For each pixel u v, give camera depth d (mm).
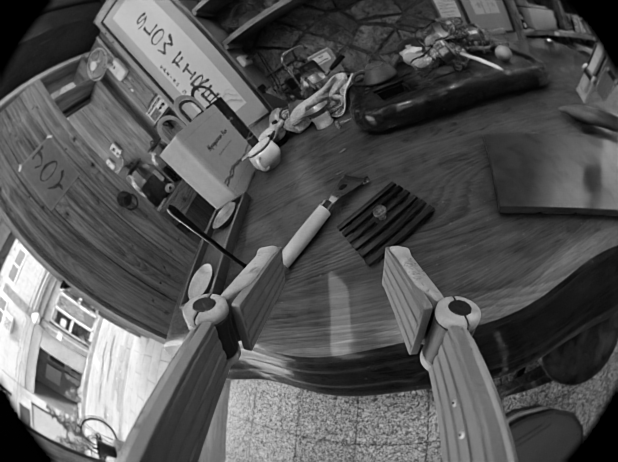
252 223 459
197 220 1495
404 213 259
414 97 314
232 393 1029
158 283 959
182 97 446
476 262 170
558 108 153
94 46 561
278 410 841
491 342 133
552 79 174
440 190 245
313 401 803
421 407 560
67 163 550
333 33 964
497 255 159
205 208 1605
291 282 295
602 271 59
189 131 456
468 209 206
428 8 709
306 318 246
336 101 574
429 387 173
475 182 218
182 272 1109
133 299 805
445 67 359
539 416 149
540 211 134
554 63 173
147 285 900
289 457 625
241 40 921
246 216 497
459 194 224
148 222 984
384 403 651
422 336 66
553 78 171
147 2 442
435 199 242
